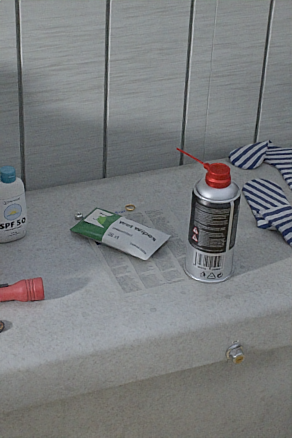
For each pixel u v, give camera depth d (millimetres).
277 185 2342
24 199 2092
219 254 2004
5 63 2195
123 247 2093
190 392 2092
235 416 2193
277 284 2046
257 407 2203
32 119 2296
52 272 2049
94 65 2277
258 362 2116
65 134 2351
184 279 2047
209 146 2523
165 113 2420
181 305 1979
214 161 2441
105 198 2279
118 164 2453
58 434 2019
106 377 1937
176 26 2298
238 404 2173
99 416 2033
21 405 1896
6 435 1967
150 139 2446
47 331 1901
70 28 2205
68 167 2405
